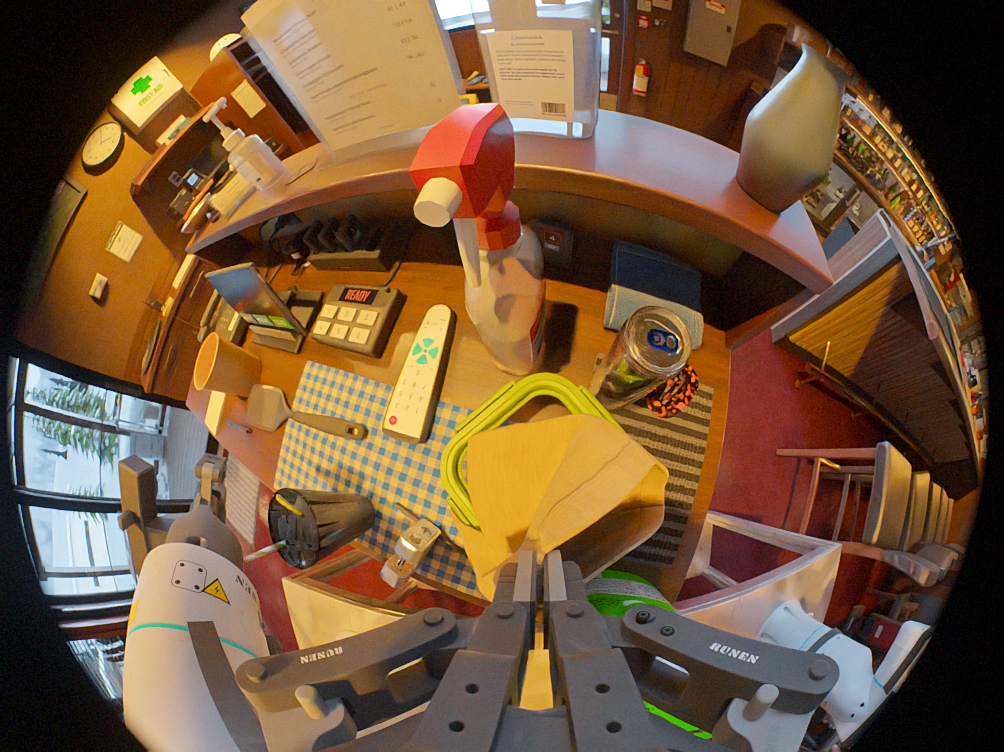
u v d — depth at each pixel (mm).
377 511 348
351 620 407
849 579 604
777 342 1069
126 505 69
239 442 424
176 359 872
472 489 199
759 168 103
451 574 318
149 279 651
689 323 298
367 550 342
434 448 352
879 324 396
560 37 72
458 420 354
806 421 982
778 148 71
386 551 336
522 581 78
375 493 353
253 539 1399
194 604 56
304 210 434
